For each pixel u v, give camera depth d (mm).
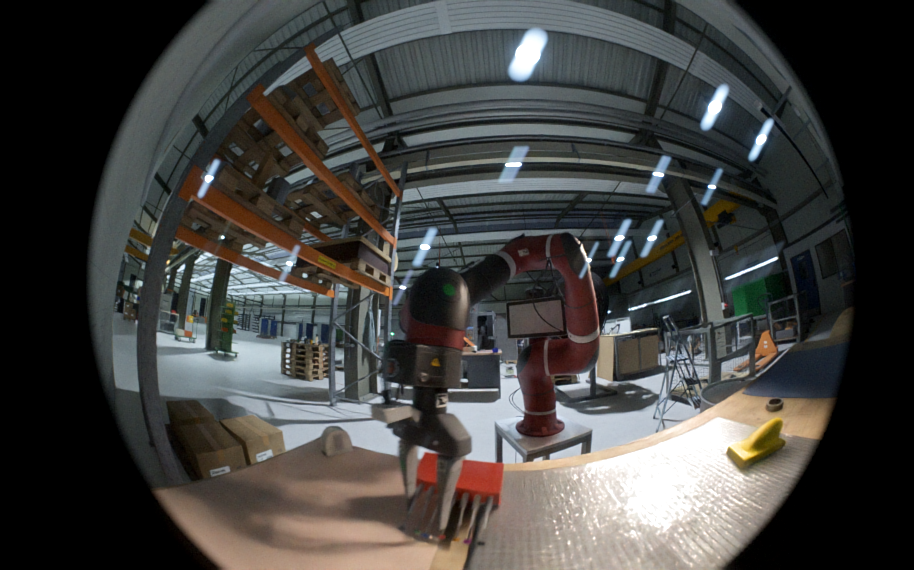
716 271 2769
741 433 135
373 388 3603
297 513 123
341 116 1916
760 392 190
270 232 1076
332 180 1719
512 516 194
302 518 118
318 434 1617
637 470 224
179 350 2221
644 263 12358
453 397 3716
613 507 159
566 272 535
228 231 1017
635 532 94
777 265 3009
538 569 87
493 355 3770
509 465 348
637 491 171
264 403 1920
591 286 551
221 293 4705
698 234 3273
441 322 267
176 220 376
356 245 2251
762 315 2012
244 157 1214
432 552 122
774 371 205
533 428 706
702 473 125
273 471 189
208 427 494
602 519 143
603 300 3680
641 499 150
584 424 1991
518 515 194
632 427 1584
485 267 524
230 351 4003
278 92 791
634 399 2343
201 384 1450
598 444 1470
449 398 3646
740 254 5270
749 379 450
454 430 213
